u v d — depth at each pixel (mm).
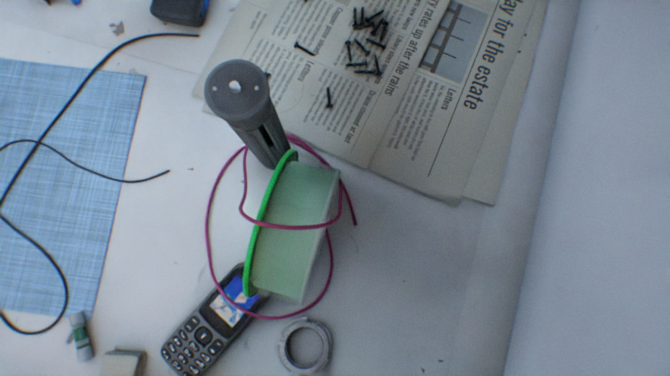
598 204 326
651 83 306
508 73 448
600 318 286
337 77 443
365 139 430
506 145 433
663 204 260
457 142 432
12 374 394
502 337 401
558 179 400
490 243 417
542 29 461
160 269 412
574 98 416
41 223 419
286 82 442
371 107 437
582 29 443
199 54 455
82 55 454
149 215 422
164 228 420
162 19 450
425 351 398
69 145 434
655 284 248
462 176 425
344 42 451
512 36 454
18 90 445
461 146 431
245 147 433
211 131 439
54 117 440
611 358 265
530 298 386
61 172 429
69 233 417
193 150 435
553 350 328
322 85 441
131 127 438
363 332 401
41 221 419
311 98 438
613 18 386
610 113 346
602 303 288
